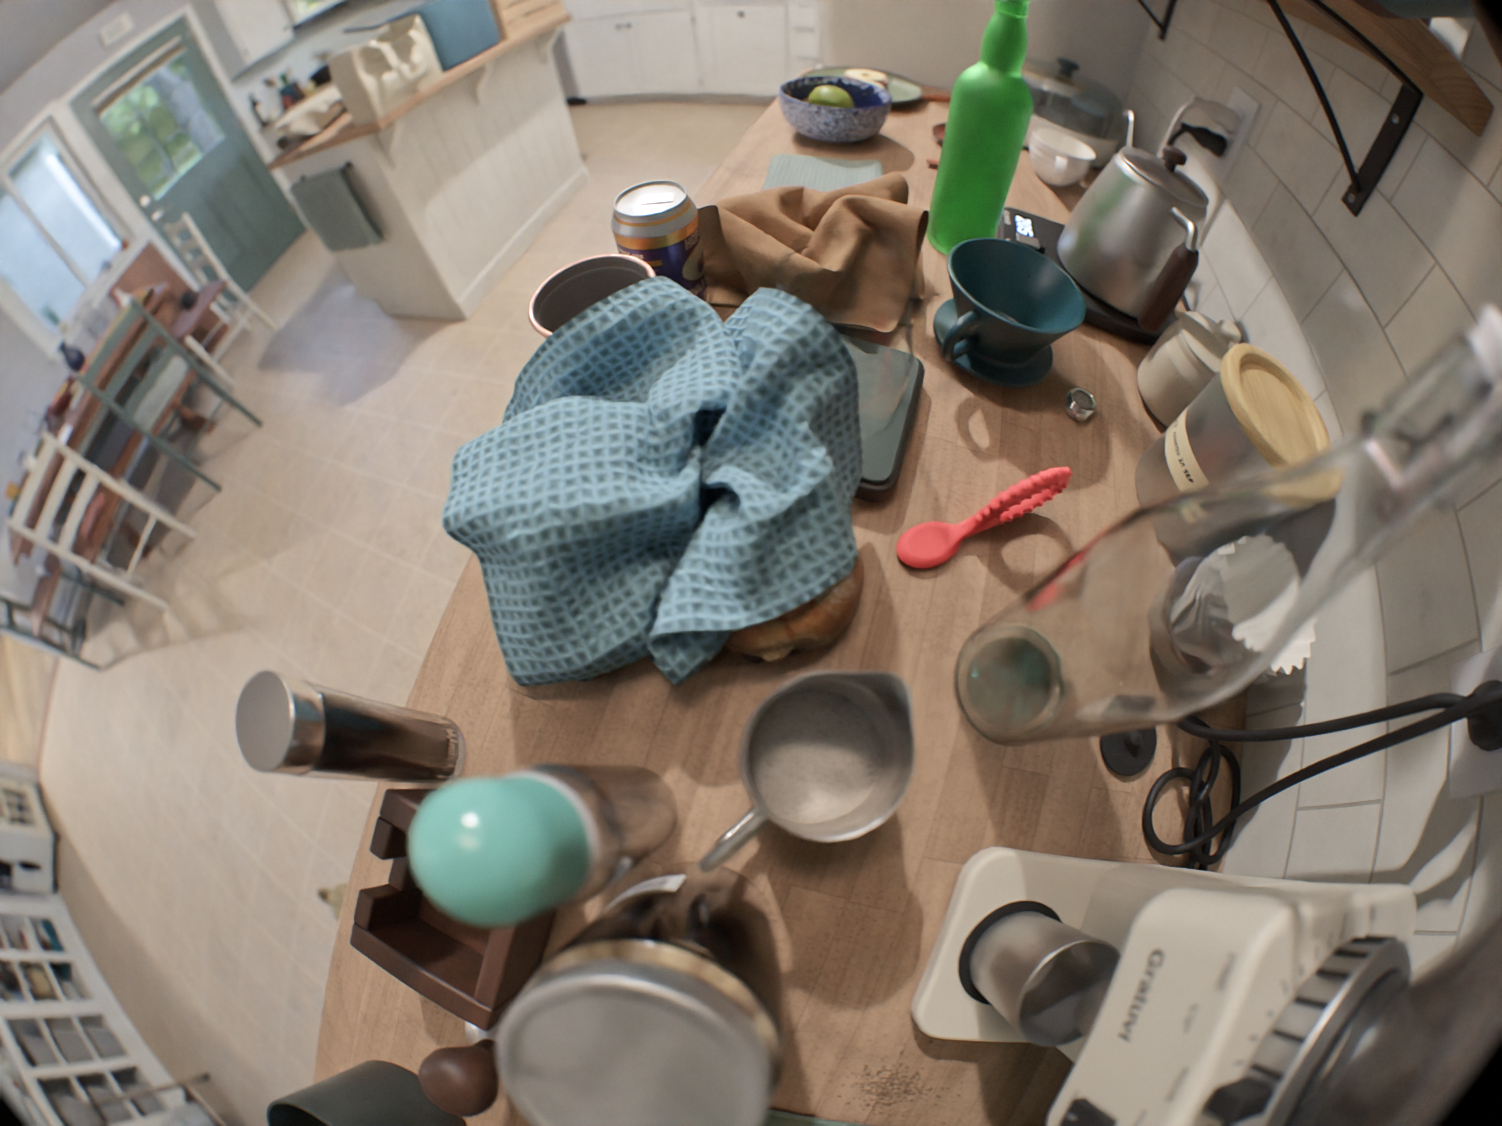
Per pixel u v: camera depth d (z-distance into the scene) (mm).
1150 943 108
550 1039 101
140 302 1113
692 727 302
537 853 115
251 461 1639
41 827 753
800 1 1767
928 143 582
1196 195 278
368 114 932
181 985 710
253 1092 556
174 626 1345
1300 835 161
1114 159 317
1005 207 472
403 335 1817
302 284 2191
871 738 288
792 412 263
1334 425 209
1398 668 125
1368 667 151
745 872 264
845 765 283
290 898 955
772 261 378
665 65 2317
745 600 269
